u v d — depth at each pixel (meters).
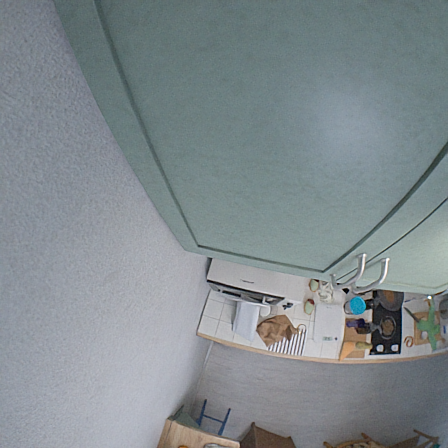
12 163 0.087
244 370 1.360
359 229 0.223
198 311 0.843
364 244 0.236
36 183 0.118
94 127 0.171
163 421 0.534
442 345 0.479
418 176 0.116
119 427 0.238
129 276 0.305
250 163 0.191
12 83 0.055
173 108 0.152
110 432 0.202
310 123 0.129
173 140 0.190
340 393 1.063
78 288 0.190
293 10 0.057
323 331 0.759
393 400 0.812
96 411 0.184
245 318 0.764
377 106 0.090
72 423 0.121
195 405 1.182
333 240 0.268
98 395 0.201
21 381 0.076
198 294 0.790
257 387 1.251
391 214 0.169
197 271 0.716
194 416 1.112
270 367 1.348
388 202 0.162
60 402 0.119
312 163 0.164
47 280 0.142
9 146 0.079
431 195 0.116
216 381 1.318
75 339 0.177
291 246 0.327
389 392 0.889
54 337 0.143
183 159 0.213
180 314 0.602
